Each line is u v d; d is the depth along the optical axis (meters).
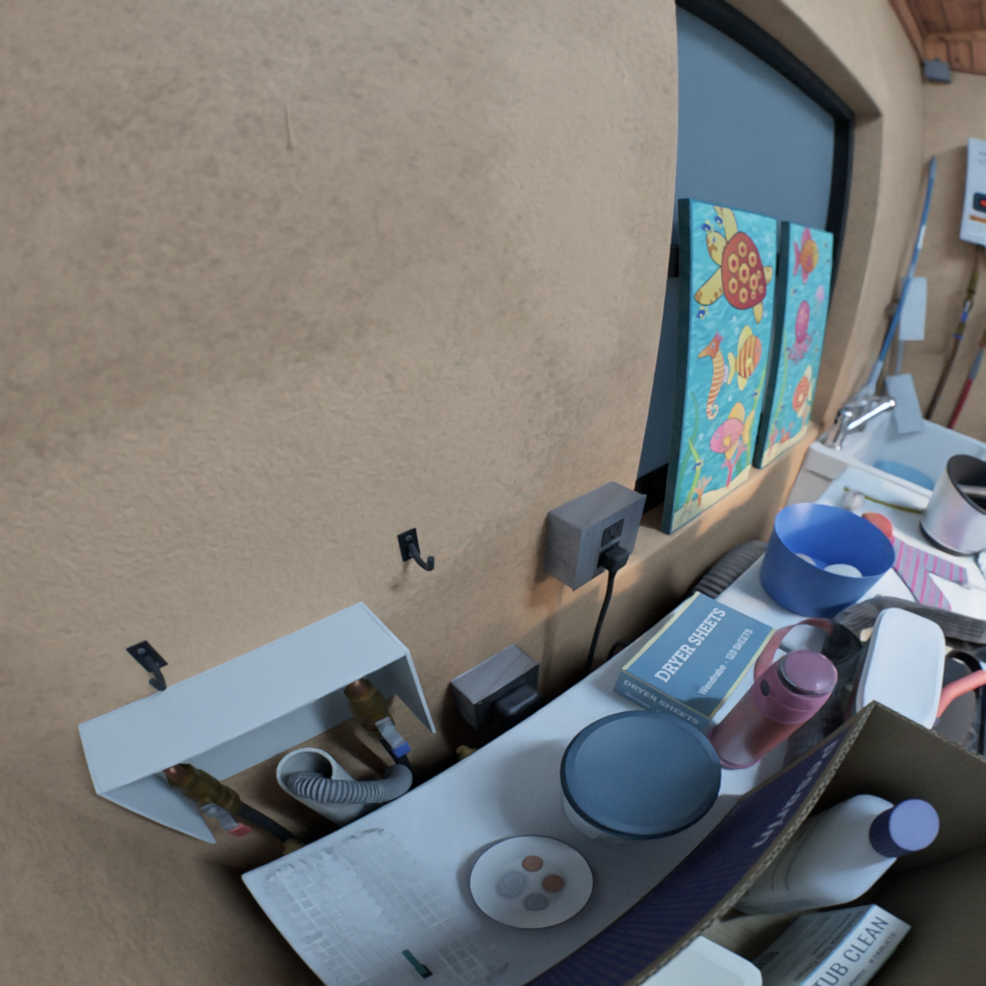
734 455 0.877
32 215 0.134
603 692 0.537
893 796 0.252
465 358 0.347
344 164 0.218
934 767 0.220
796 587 0.603
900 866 0.253
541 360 0.397
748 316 0.717
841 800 0.296
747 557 0.995
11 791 0.213
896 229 1.013
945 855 0.212
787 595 0.623
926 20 0.538
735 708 0.412
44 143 0.115
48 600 0.223
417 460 0.368
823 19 0.366
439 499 0.404
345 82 0.186
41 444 0.191
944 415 1.452
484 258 0.310
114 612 0.259
